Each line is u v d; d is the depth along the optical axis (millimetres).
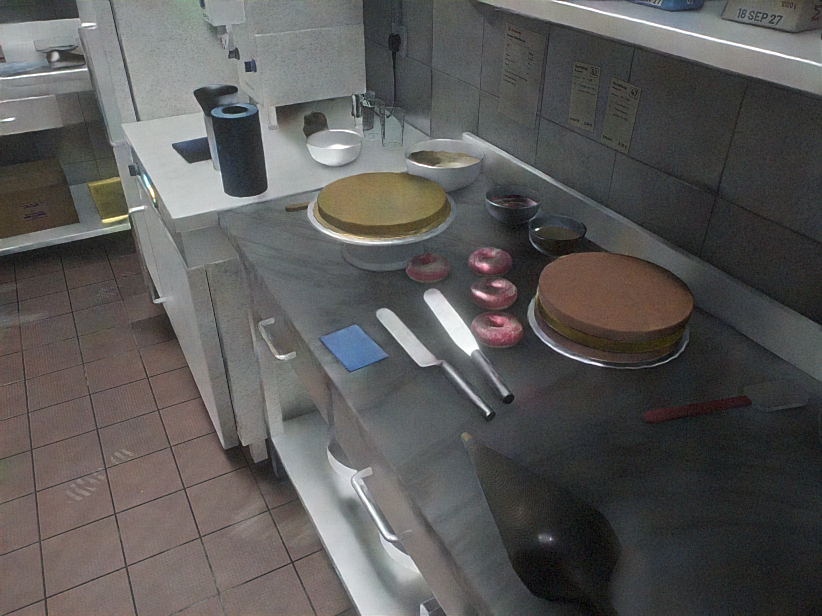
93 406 2344
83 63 2709
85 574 1790
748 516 843
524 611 736
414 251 1383
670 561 788
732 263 1177
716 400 1015
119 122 2186
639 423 982
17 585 1763
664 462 919
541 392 1040
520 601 746
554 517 726
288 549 1856
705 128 1153
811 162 1005
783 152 1039
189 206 1601
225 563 1819
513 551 731
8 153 3272
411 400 1024
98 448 2175
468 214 1566
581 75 1382
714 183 1166
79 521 1934
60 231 3018
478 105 1746
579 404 1017
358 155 1881
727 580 768
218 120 1542
